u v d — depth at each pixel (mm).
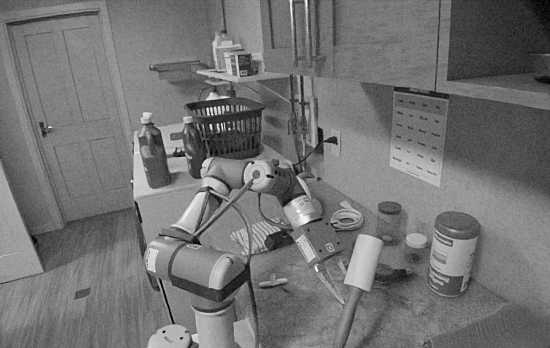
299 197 678
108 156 3218
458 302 768
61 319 1955
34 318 1957
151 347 607
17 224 2235
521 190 684
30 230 2989
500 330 573
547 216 637
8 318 1945
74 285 2280
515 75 480
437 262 775
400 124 1002
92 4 2632
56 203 3036
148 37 2920
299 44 824
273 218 1184
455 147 832
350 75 642
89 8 2633
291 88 1559
